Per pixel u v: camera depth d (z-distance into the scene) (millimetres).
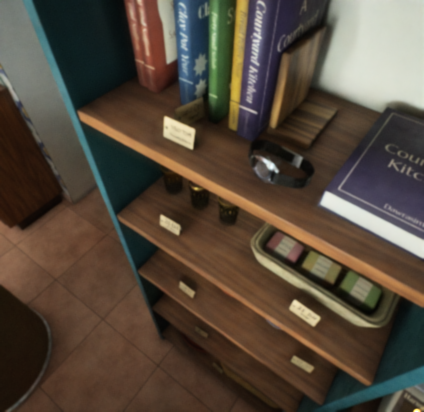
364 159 431
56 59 473
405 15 449
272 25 367
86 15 478
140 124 521
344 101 575
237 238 745
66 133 1862
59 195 2240
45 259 1921
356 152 440
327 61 554
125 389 1500
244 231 758
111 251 1965
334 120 538
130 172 748
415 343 484
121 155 694
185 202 811
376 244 384
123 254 1953
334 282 644
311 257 677
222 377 1448
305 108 538
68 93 516
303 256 704
